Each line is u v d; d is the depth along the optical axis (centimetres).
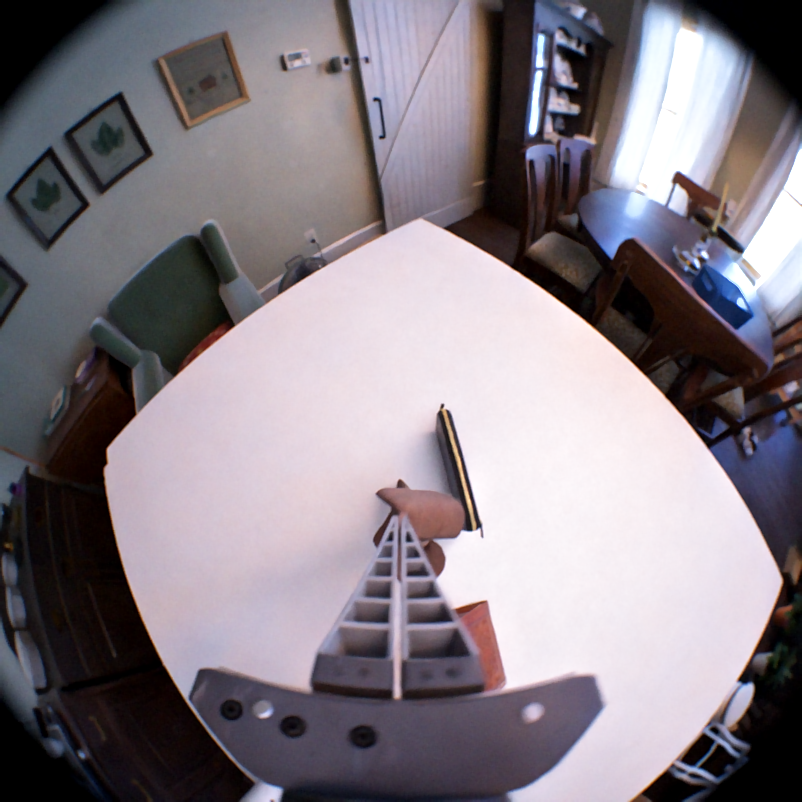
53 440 72.2
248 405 52.5
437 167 158.3
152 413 54.9
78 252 58.9
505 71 94.7
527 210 102.4
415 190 165.2
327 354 55.7
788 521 64.2
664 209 102.4
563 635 29.6
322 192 132.9
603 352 50.2
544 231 133.7
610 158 167.0
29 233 31.8
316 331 58.8
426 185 166.7
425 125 124.5
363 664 6.7
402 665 6.8
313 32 49.7
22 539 37.0
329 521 41.7
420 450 45.5
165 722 36.6
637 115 107.1
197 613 34.5
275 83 66.0
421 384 50.7
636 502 36.8
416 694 5.9
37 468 79.9
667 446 39.8
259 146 89.4
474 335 54.4
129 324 88.3
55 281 55.6
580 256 116.0
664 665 21.1
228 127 72.0
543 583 34.1
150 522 42.7
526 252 126.6
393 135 120.9
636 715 17.3
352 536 40.5
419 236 71.4
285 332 59.9
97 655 37.6
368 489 43.5
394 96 98.2
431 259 66.1
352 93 90.1
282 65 59.3
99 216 57.7
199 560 39.3
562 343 51.9
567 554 35.4
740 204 84.0
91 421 81.3
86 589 56.3
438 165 157.2
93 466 91.7
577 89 112.9
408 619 10.1
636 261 48.2
